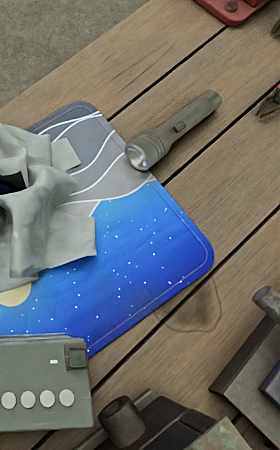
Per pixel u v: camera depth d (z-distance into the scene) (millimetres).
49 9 1733
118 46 618
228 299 476
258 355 422
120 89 589
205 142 554
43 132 562
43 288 483
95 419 434
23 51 1653
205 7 637
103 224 511
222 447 293
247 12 618
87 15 1716
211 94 549
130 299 476
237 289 480
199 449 293
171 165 542
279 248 497
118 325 466
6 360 369
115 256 496
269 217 520
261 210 516
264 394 403
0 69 1623
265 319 460
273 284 482
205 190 528
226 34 622
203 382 445
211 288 482
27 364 367
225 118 567
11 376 364
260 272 487
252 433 425
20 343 374
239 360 435
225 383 421
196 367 450
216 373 448
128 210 517
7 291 483
